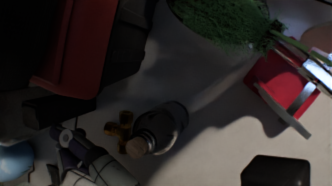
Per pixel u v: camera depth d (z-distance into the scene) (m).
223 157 0.235
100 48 0.144
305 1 0.184
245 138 0.224
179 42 0.231
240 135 0.226
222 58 0.220
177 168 0.254
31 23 0.100
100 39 0.141
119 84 0.261
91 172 0.150
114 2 0.139
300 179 0.063
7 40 0.093
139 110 0.258
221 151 0.235
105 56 0.150
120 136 0.255
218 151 0.236
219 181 0.240
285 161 0.075
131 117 0.253
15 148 0.290
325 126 0.195
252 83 0.188
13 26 0.093
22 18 0.094
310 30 0.102
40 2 0.098
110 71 0.173
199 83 0.231
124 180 0.144
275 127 0.213
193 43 0.227
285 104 0.203
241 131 0.225
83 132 0.228
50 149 0.321
